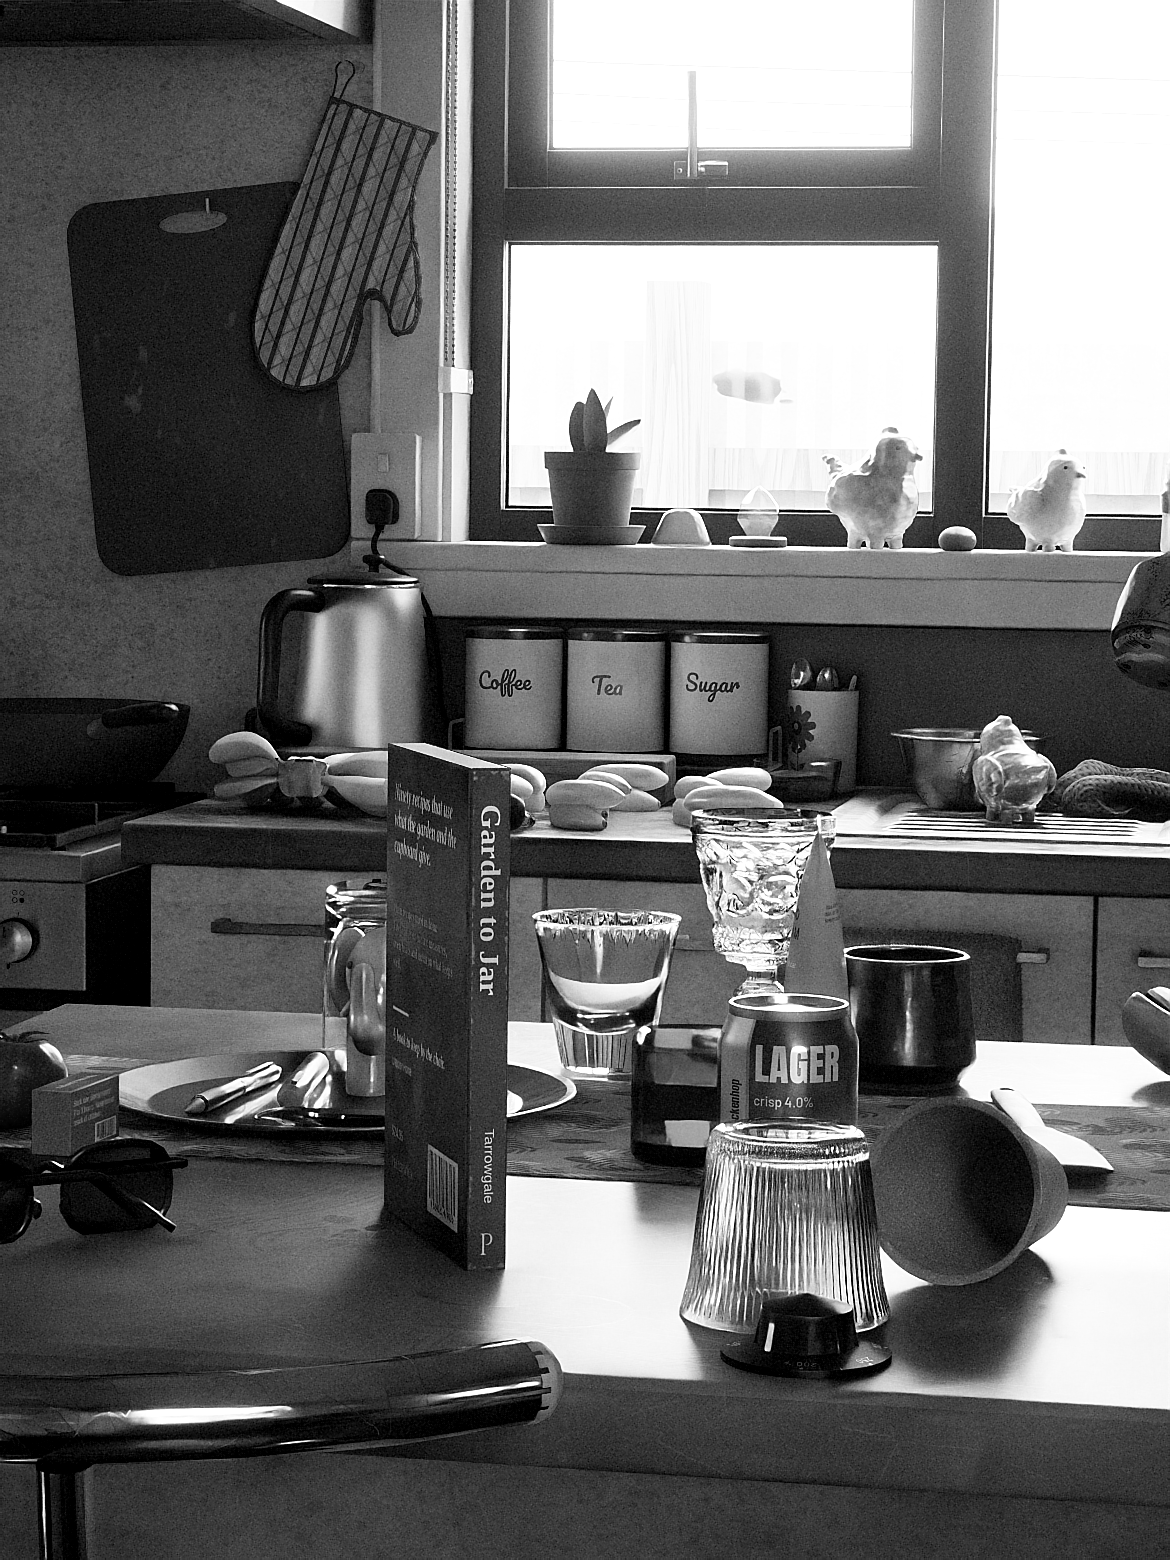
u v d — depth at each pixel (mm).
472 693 3996
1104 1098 2196
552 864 3456
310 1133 1987
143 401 4140
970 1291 1674
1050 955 3399
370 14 4063
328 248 4038
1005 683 3984
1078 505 3953
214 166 4118
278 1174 1929
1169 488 3934
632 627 4057
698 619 4014
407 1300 1642
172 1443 1382
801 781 3952
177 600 4166
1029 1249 1767
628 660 3950
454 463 4104
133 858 3534
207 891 3548
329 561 4129
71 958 3601
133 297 4134
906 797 3913
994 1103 2146
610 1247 1759
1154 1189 1915
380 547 4065
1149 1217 1846
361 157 4022
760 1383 1501
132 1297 1641
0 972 3616
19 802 3742
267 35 4008
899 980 2204
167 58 4119
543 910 3492
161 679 4177
